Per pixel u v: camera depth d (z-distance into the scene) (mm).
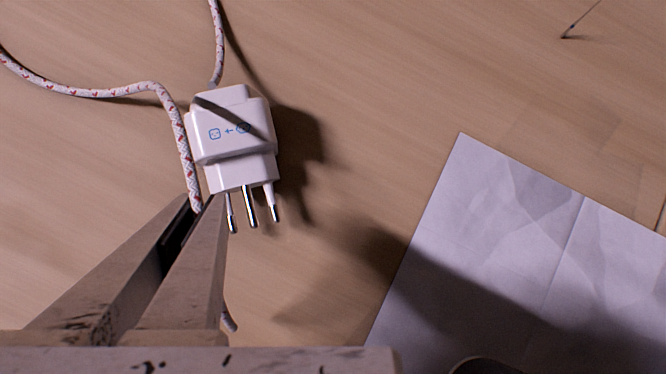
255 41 232
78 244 210
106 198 214
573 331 232
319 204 226
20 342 84
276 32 234
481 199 235
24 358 65
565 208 240
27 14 220
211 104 189
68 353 66
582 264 237
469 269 229
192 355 66
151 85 172
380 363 64
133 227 214
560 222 238
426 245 228
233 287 216
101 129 218
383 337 220
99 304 98
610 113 251
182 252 118
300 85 232
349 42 238
